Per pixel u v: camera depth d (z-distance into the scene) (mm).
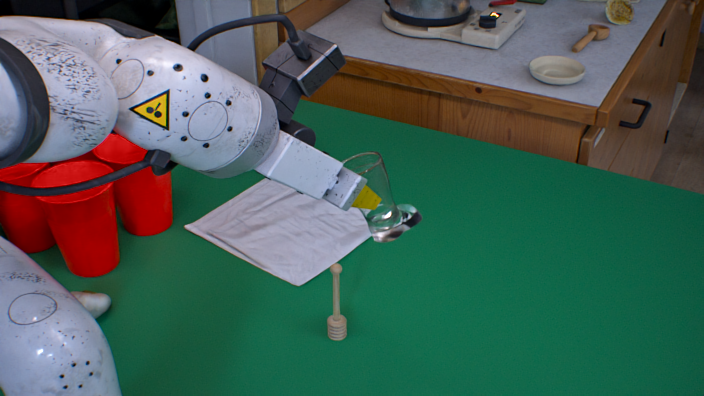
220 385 898
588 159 1459
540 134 1466
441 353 936
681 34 2272
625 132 1781
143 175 1046
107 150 1088
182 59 538
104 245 1021
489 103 1476
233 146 580
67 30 550
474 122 1512
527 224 1135
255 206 1167
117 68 548
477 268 1059
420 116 1557
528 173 1239
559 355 931
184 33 1575
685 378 898
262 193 1195
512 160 1269
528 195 1192
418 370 915
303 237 1107
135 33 573
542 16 1695
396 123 1363
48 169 1012
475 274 1049
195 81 538
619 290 1021
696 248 1088
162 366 921
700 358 923
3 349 559
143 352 938
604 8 1735
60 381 563
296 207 1163
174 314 991
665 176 2794
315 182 659
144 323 978
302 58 626
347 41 1591
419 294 1019
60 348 557
